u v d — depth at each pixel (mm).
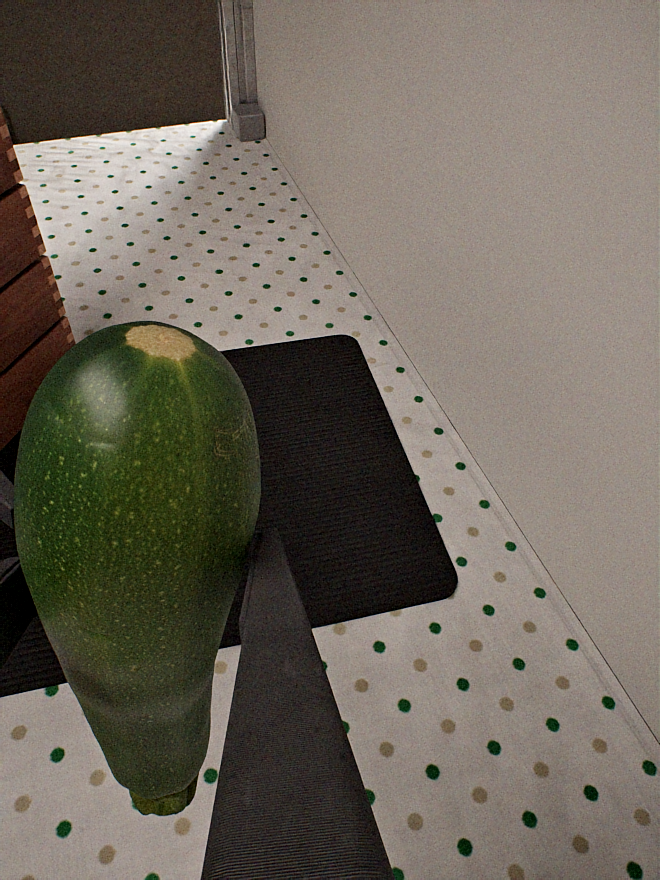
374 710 431
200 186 872
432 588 486
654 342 346
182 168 903
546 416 456
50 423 119
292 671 99
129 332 126
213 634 164
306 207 845
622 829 390
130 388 117
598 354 390
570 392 424
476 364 532
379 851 67
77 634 144
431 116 508
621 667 441
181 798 238
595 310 383
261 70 911
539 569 504
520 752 416
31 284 540
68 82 1411
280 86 847
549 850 382
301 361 646
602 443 406
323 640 462
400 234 610
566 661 457
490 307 492
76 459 117
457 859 377
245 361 643
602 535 427
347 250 754
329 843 68
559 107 372
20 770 402
